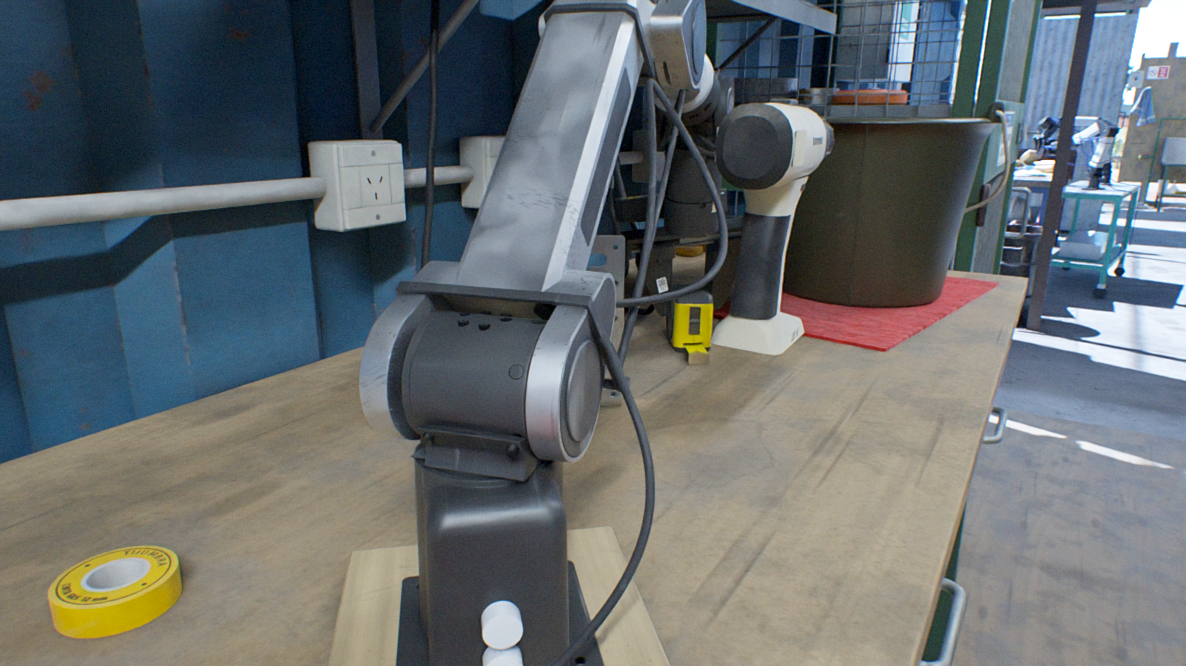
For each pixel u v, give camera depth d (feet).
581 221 1.222
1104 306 15.849
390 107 2.567
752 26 5.684
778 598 1.351
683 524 1.588
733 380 2.443
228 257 2.283
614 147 1.359
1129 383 11.342
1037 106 24.953
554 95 1.325
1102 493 8.055
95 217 1.877
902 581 1.404
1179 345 13.223
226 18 2.175
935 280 3.320
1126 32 23.411
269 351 2.451
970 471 1.851
